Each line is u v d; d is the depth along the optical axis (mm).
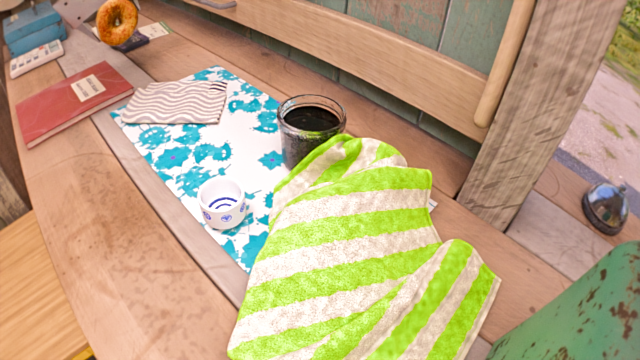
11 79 636
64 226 368
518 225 417
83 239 359
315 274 311
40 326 407
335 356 264
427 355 292
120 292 319
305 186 433
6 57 734
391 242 354
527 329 237
